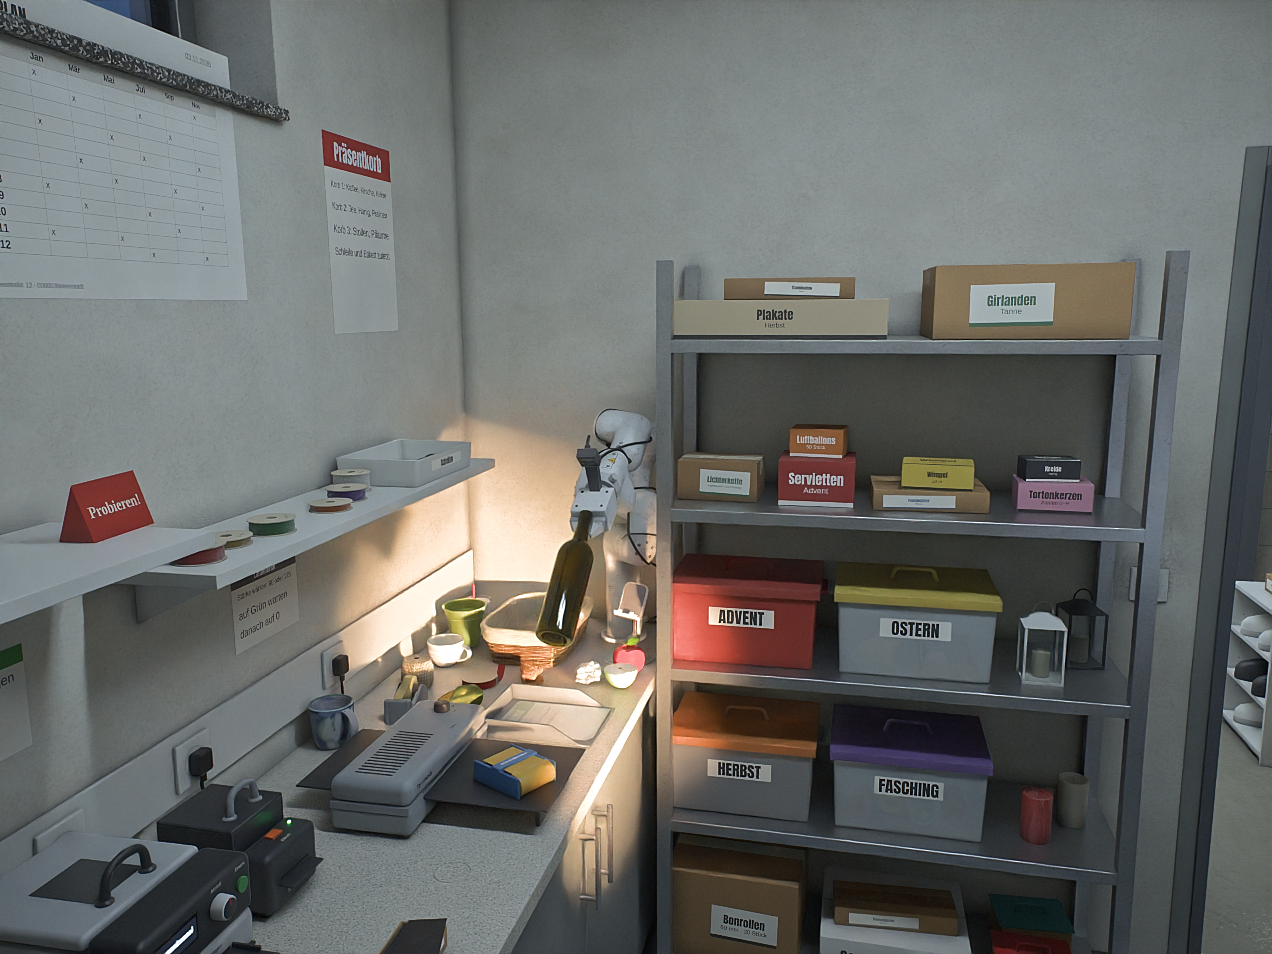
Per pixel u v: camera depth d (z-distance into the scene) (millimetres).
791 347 2207
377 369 2317
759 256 2579
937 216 2466
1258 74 2268
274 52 1886
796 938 2489
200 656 1730
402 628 2469
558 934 1795
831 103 2476
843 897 2542
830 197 2515
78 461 1449
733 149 2547
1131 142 2346
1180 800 2579
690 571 2514
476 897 1520
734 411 2664
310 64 2006
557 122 2636
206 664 1747
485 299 2766
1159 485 2086
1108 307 2090
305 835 1537
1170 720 2553
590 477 2099
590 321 2710
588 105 2610
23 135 1341
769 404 2640
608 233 2657
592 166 2635
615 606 2646
